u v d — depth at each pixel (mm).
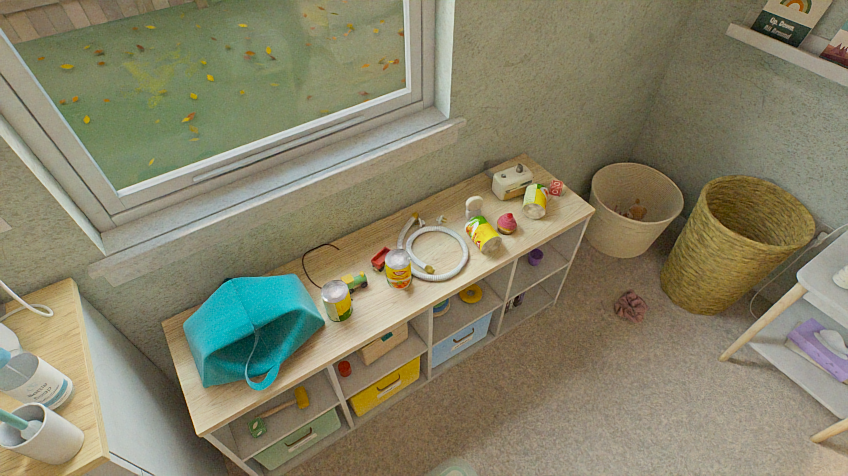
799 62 1486
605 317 1981
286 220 1311
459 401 1745
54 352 908
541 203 1471
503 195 1547
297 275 1374
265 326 1234
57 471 765
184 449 1255
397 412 1719
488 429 1676
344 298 1202
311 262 1406
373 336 1244
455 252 1428
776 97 1678
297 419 1378
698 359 1850
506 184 1514
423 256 1419
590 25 1501
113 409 942
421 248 1440
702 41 1815
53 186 942
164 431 1172
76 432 781
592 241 2227
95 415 827
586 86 1720
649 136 2209
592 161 2158
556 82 1600
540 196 1487
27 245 948
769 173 1813
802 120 1639
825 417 1695
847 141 1553
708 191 1799
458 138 1501
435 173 1553
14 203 882
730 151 1908
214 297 1146
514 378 1804
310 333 1201
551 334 1929
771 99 1695
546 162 1923
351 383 1451
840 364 1569
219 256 1259
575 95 1718
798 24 1494
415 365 1621
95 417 824
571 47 1521
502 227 1455
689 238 1813
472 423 1691
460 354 1801
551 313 1996
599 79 1739
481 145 1595
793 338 1674
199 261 1231
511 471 1583
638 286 2086
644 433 1663
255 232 1275
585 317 1982
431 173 1541
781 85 1648
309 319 1184
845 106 1516
